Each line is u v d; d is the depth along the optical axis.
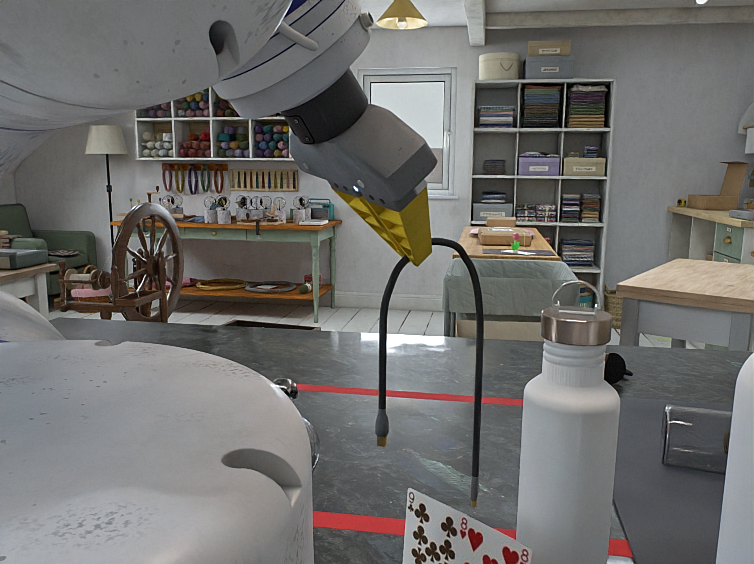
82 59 0.120
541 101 4.493
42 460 0.114
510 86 4.690
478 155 4.906
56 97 0.127
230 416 0.136
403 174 0.362
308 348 1.230
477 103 4.842
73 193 5.598
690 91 4.596
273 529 0.105
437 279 5.159
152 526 0.094
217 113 4.998
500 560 0.452
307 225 4.652
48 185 5.627
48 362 0.172
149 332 1.340
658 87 4.629
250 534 0.099
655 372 1.097
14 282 2.643
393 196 0.365
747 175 4.624
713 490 0.681
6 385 0.154
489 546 0.458
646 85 4.641
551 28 4.688
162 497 0.102
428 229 0.439
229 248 5.428
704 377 1.072
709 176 4.671
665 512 0.636
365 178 0.370
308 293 4.861
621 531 0.610
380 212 0.432
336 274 5.301
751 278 2.398
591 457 0.456
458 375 1.074
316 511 0.642
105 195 5.547
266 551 0.102
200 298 5.535
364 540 0.593
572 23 4.305
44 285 2.808
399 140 0.366
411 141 0.365
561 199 4.715
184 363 0.173
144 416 0.135
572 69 4.420
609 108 4.472
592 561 0.473
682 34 4.541
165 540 0.090
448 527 0.486
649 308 2.232
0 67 0.117
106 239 5.617
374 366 1.120
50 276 5.024
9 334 0.241
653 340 4.331
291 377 1.057
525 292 1.974
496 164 4.798
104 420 0.133
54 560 0.085
